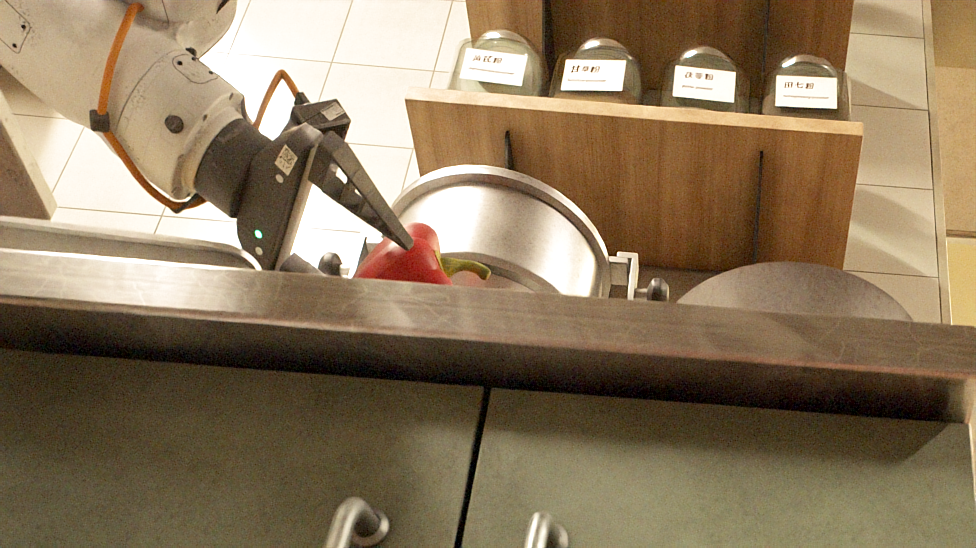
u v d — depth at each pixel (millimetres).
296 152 864
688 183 1475
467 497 644
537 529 575
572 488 639
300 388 666
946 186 3284
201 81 879
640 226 1532
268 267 942
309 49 1788
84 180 1625
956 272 3506
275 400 661
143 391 661
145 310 660
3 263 671
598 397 672
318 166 872
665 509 635
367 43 1802
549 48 1684
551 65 1709
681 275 1584
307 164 881
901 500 644
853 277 739
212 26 933
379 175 1657
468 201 1114
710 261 1571
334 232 1597
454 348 667
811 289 731
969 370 662
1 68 1733
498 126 1427
